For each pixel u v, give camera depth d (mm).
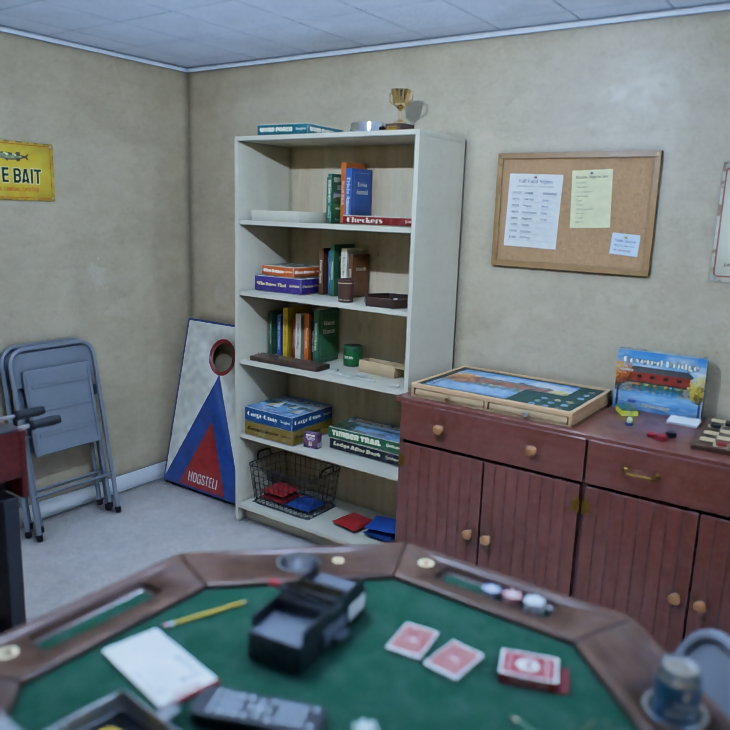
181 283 4000
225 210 3818
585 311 2792
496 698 1148
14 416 2277
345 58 3253
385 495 3454
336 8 2588
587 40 2643
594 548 2378
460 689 1167
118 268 3656
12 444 2011
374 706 1120
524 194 2851
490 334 3038
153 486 3944
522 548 2531
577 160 2715
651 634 2310
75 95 3335
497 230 2933
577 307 2808
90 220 3490
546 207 2808
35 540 3274
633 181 2611
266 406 3445
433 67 3011
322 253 3264
